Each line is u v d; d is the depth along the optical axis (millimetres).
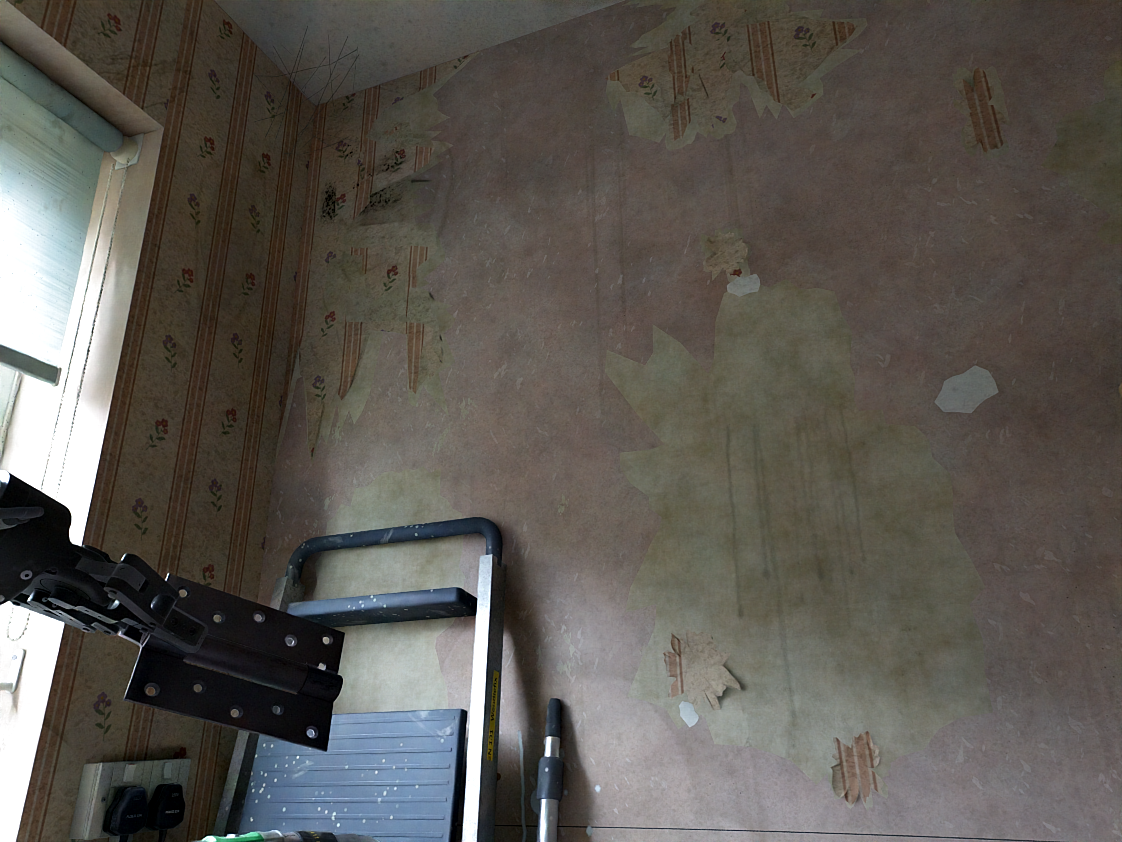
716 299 1262
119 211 1333
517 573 1231
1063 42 1194
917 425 1088
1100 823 886
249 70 1593
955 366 1096
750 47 1397
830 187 1254
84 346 1251
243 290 1478
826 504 1097
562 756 1114
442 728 1103
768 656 1060
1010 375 1067
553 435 1288
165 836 1112
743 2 1434
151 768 1125
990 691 960
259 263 1529
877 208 1213
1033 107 1178
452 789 1059
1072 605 959
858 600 1043
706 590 1118
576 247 1394
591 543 1203
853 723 1000
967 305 1117
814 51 1346
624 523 1194
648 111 1434
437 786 1069
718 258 1283
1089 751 909
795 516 1107
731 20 1429
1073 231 1100
